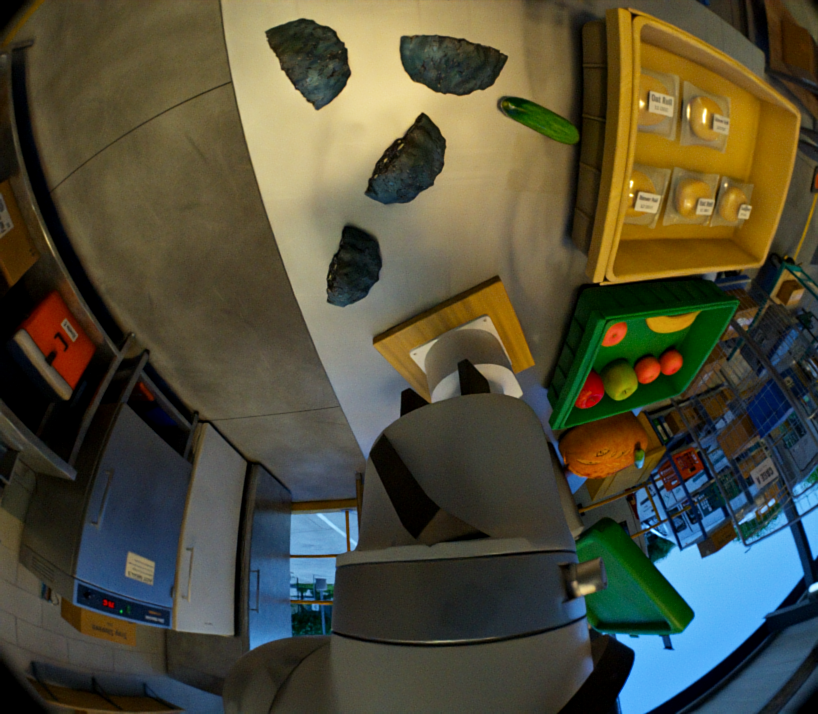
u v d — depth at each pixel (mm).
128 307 1223
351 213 342
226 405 1841
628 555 550
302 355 1636
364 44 214
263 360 1621
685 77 213
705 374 1529
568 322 509
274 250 1212
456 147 303
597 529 625
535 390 632
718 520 4124
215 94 732
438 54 207
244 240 1154
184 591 1097
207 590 1285
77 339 975
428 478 88
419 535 63
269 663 59
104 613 523
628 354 580
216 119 798
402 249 384
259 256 1217
